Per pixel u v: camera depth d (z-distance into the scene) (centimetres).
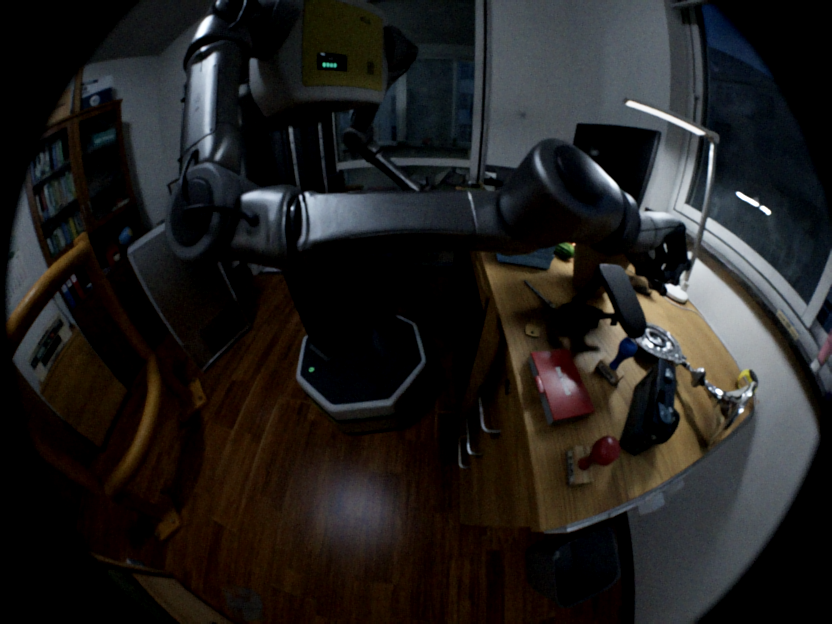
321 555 47.0
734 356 22.8
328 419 93.2
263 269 195.4
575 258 40.3
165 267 70.3
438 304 157.1
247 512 52.8
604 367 26.1
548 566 32.3
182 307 84.2
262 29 13.7
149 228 109.0
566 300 39.9
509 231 20.2
